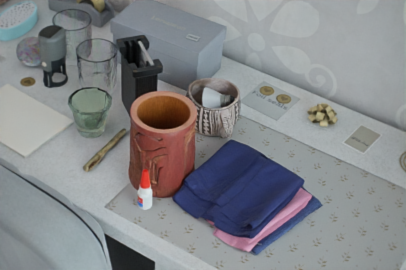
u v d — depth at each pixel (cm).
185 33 153.8
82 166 138.1
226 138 146.2
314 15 150.7
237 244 124.7
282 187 131.3
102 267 126.0
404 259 125.6
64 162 138.6
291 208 129.1
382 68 148.5
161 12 159.3
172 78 156.8
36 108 148.7
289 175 133.2
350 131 150.0
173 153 126.8
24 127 144.3
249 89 158.4
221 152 137.4
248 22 161.1
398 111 151.9
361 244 127.6
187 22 157.0
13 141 141.1
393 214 133.3
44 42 147.5
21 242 119.6
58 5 174.8
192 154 131.1
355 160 143.6
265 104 154.7
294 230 129.2
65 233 119.6
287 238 127.7
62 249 118.7
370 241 128.2
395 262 125.0
